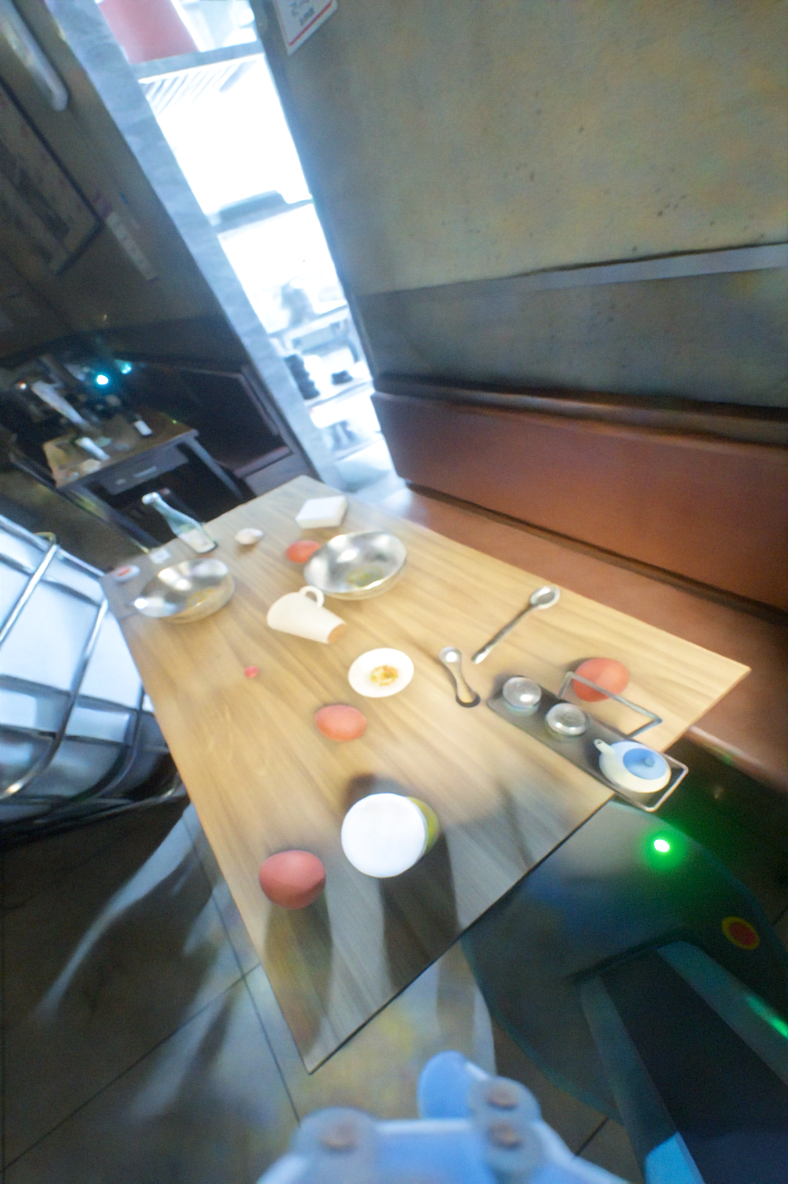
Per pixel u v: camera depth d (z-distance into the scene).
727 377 0.542
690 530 0.684
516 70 0.458
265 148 3.162
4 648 0.878
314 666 0.613
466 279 0.700
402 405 0.994
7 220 2.659
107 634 1.190
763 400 0.534
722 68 0.365
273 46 0.622
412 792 0.448
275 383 1.716
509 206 0.568
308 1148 0.058
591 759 0.424
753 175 0.399
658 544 0.759
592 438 0.679
